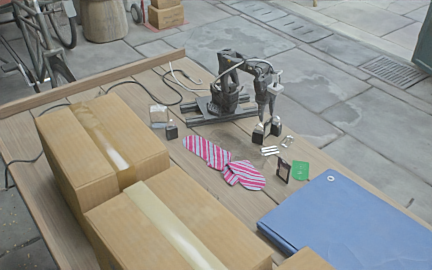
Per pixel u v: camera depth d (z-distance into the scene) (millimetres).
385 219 1079
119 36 3799
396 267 964
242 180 1244
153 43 3784
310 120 2844
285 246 1019
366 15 4332
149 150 1029
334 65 3471
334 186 1174
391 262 975
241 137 1421
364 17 4289
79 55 3590
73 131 1089
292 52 3656
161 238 817
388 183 2363
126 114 1152
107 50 3666
